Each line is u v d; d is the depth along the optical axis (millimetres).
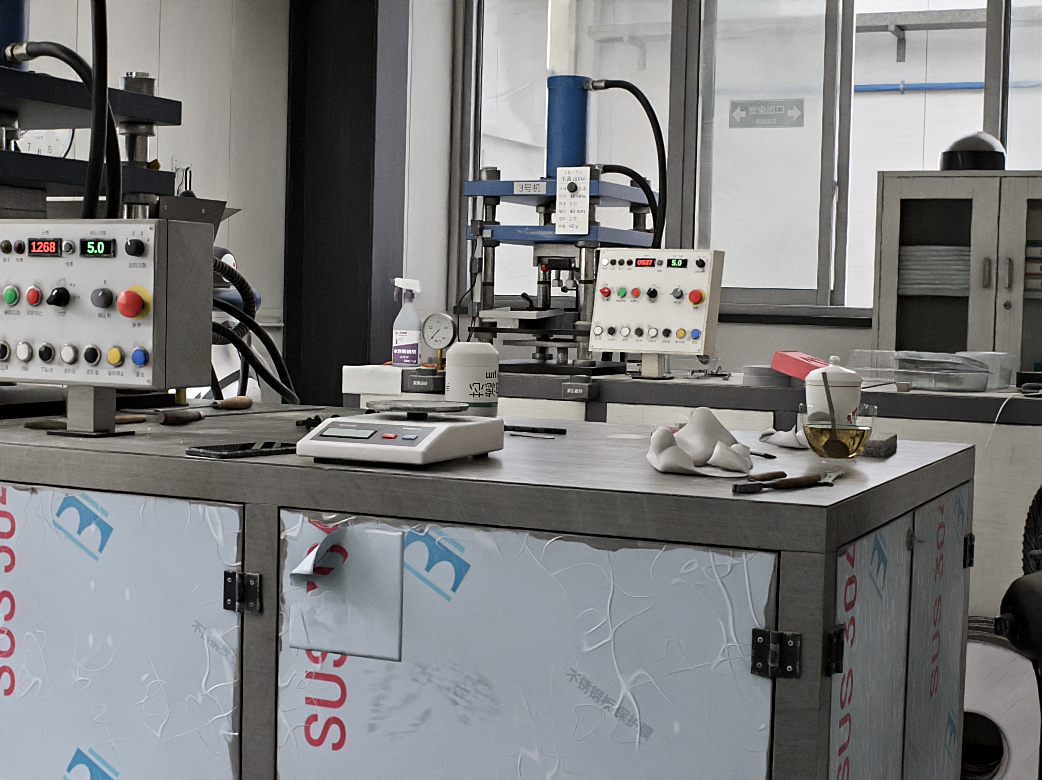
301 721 2059
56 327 2323
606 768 1888
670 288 4591
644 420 4521
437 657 1974
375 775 2017
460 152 6908
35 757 2244
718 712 1828
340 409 3073
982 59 7555
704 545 1837
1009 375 5602
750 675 1811
